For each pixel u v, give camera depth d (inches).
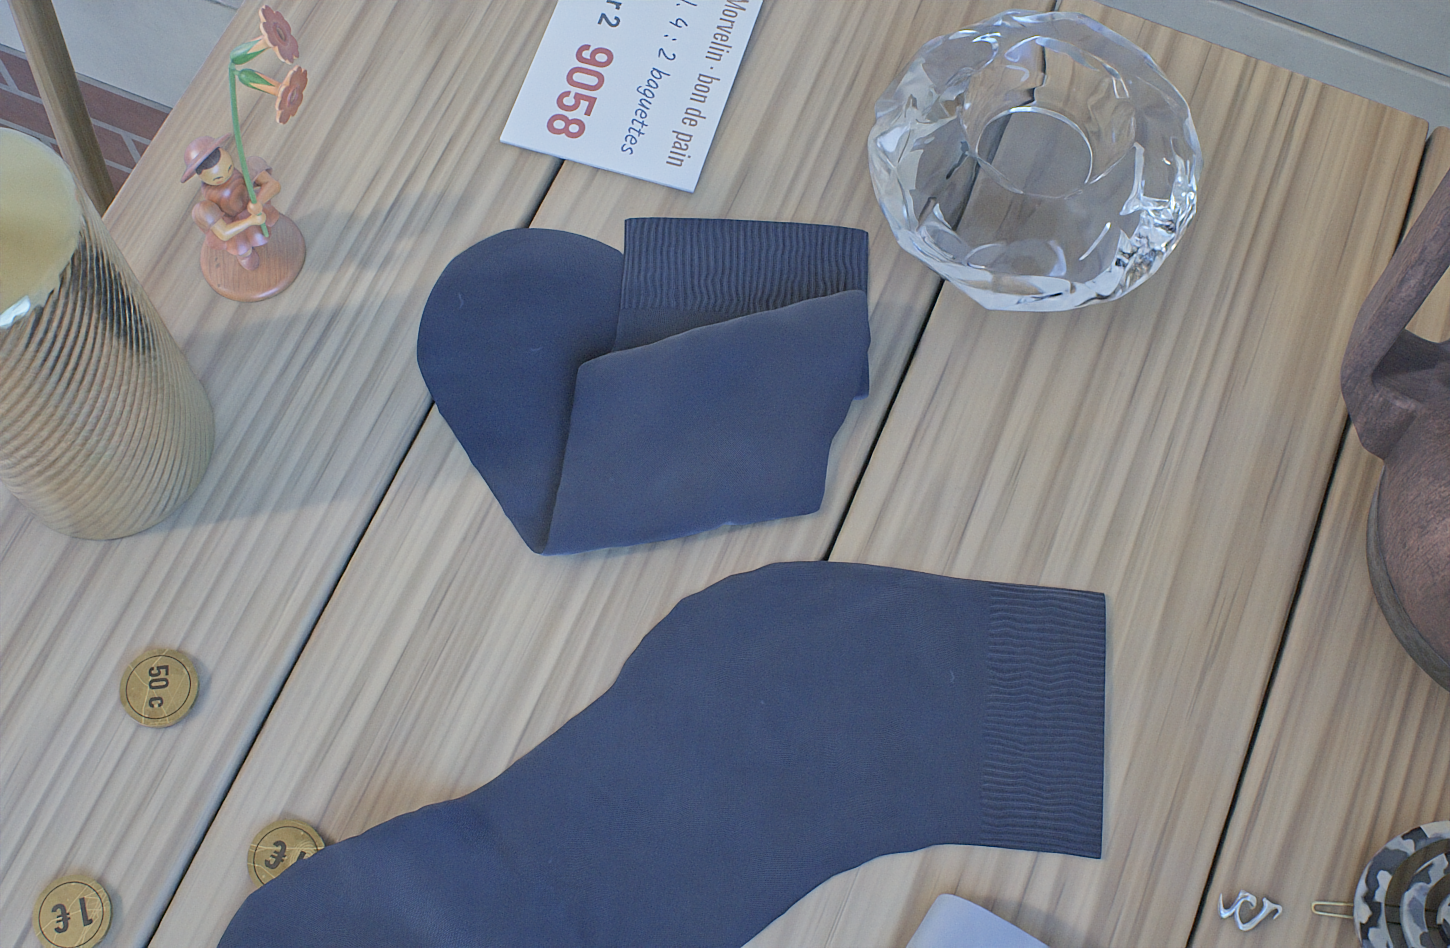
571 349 22.11
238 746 20.11
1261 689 20.57
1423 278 16.62
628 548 21.15
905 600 20.83
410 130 23.51
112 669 20.44
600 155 23.27
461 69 23.92
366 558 21.04
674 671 20.44
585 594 20.90
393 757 20.07
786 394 21.60
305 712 20.26
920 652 20.56
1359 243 23.03
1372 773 20.15
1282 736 20.32
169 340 19.98
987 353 22.29
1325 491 22.00
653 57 23.91
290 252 22.58
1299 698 20.51
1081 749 20.14
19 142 17.10
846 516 21.48
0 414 17.73
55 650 20.51
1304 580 21.21
